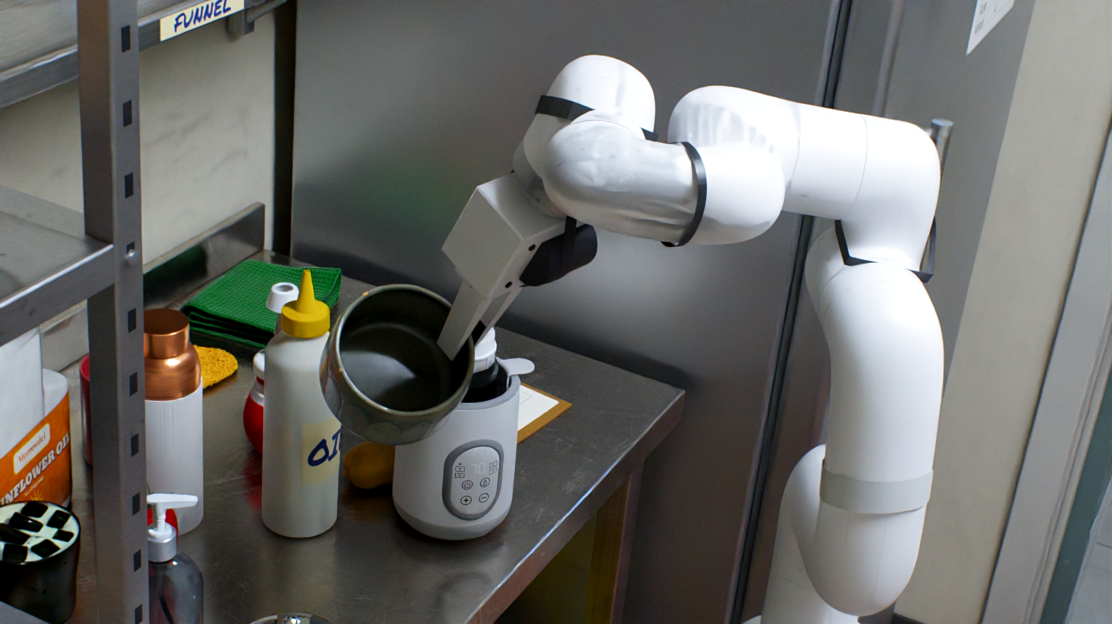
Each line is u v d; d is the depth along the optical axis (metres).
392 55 1.997
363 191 2.092
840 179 1.269
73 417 1.792
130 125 1.132
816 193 1.274
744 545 2.055
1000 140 2.410
